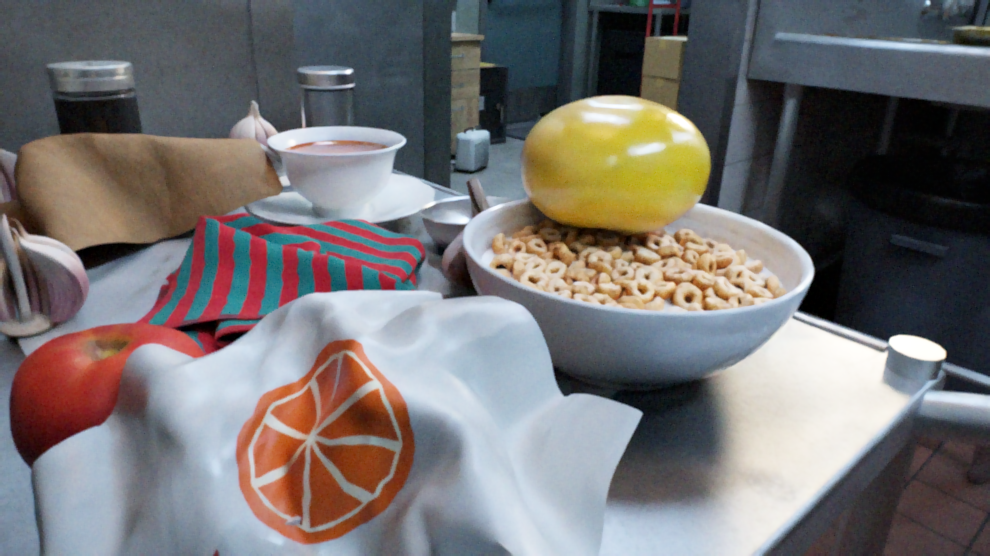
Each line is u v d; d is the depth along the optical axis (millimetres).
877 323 1759
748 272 332
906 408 320
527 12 5215
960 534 1412
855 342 379
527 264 336
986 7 2495
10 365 331
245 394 195
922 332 1683
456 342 211
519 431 214
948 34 2425
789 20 1647
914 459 1638
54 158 455
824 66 1555
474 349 213
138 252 468
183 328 360
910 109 2555
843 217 2427
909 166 1953
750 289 316
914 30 2200
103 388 224
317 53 2204
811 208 2213
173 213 486
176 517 178
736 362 292
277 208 532
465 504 161
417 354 200
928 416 327
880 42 1465
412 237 450
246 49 787
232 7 763
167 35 728
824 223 2325
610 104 349
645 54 4555
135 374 209
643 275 322
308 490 182
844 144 2237
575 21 5474
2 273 353
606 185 329
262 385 198
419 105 2529
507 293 289
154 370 204
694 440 291
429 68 2508
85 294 364
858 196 1765
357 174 501
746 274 331
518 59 5296
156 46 724
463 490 162
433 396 180
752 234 367
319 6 2161
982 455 1533
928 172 1952
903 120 2540
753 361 356
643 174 327
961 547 1379
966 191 1910
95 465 204
